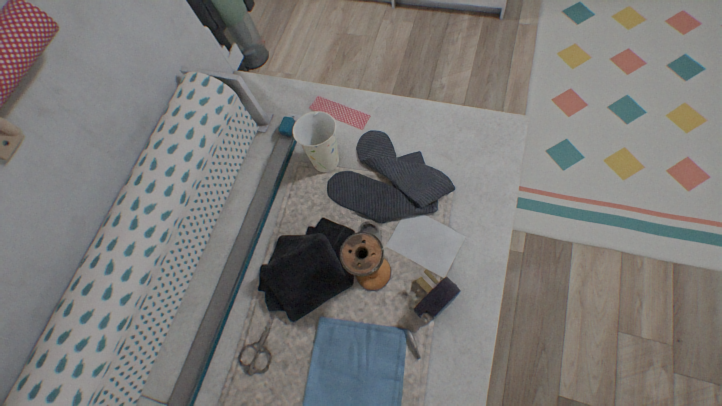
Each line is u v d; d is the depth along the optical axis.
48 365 0.537
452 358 0.645
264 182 0.807
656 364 1.369
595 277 1.506
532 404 1.368
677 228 1.533
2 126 0.418
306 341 0.680
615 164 1.668
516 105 1.847
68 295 0.576
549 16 2.020
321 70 2.078
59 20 0.550
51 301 0.624
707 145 1.651
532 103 1.831
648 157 1.662
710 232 1.512
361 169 0.804
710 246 1.491
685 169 1.622
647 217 1.565
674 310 1.428
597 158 1.689
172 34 0.750
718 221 1.525
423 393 0.626
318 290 0.666
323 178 0.802
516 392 1.389
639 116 1.741
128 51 0.665
